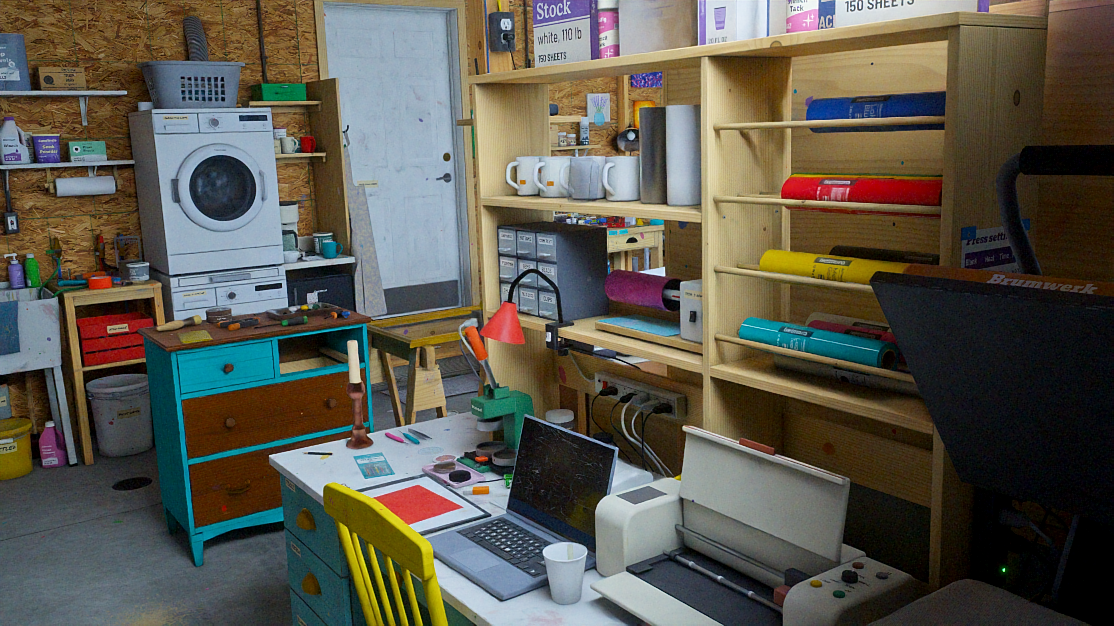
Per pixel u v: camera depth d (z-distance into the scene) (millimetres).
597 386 2460
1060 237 1562
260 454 3781
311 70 5938
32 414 5084
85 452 4919
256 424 3757
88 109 5272
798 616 1427
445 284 6785
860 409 1566
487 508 2191
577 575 1722
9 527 4162
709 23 1854
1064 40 1517
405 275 6601
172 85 5001
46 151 4988
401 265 6574
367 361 3989
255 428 3756
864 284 1551
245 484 3762
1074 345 1030
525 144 2522
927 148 1736
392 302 6570
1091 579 1390
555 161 2324
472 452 2492
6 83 4908
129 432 5051
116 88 5337
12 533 4096
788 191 1656
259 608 3358
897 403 1565
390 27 6314
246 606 3376
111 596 3490
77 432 5447
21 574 3699
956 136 1368
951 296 1104
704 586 1694
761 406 1944
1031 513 1665
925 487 1728
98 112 5302
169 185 4960
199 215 5016
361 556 1973
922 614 1305
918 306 1155
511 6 6675
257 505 3801
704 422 1879
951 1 1421
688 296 1956
